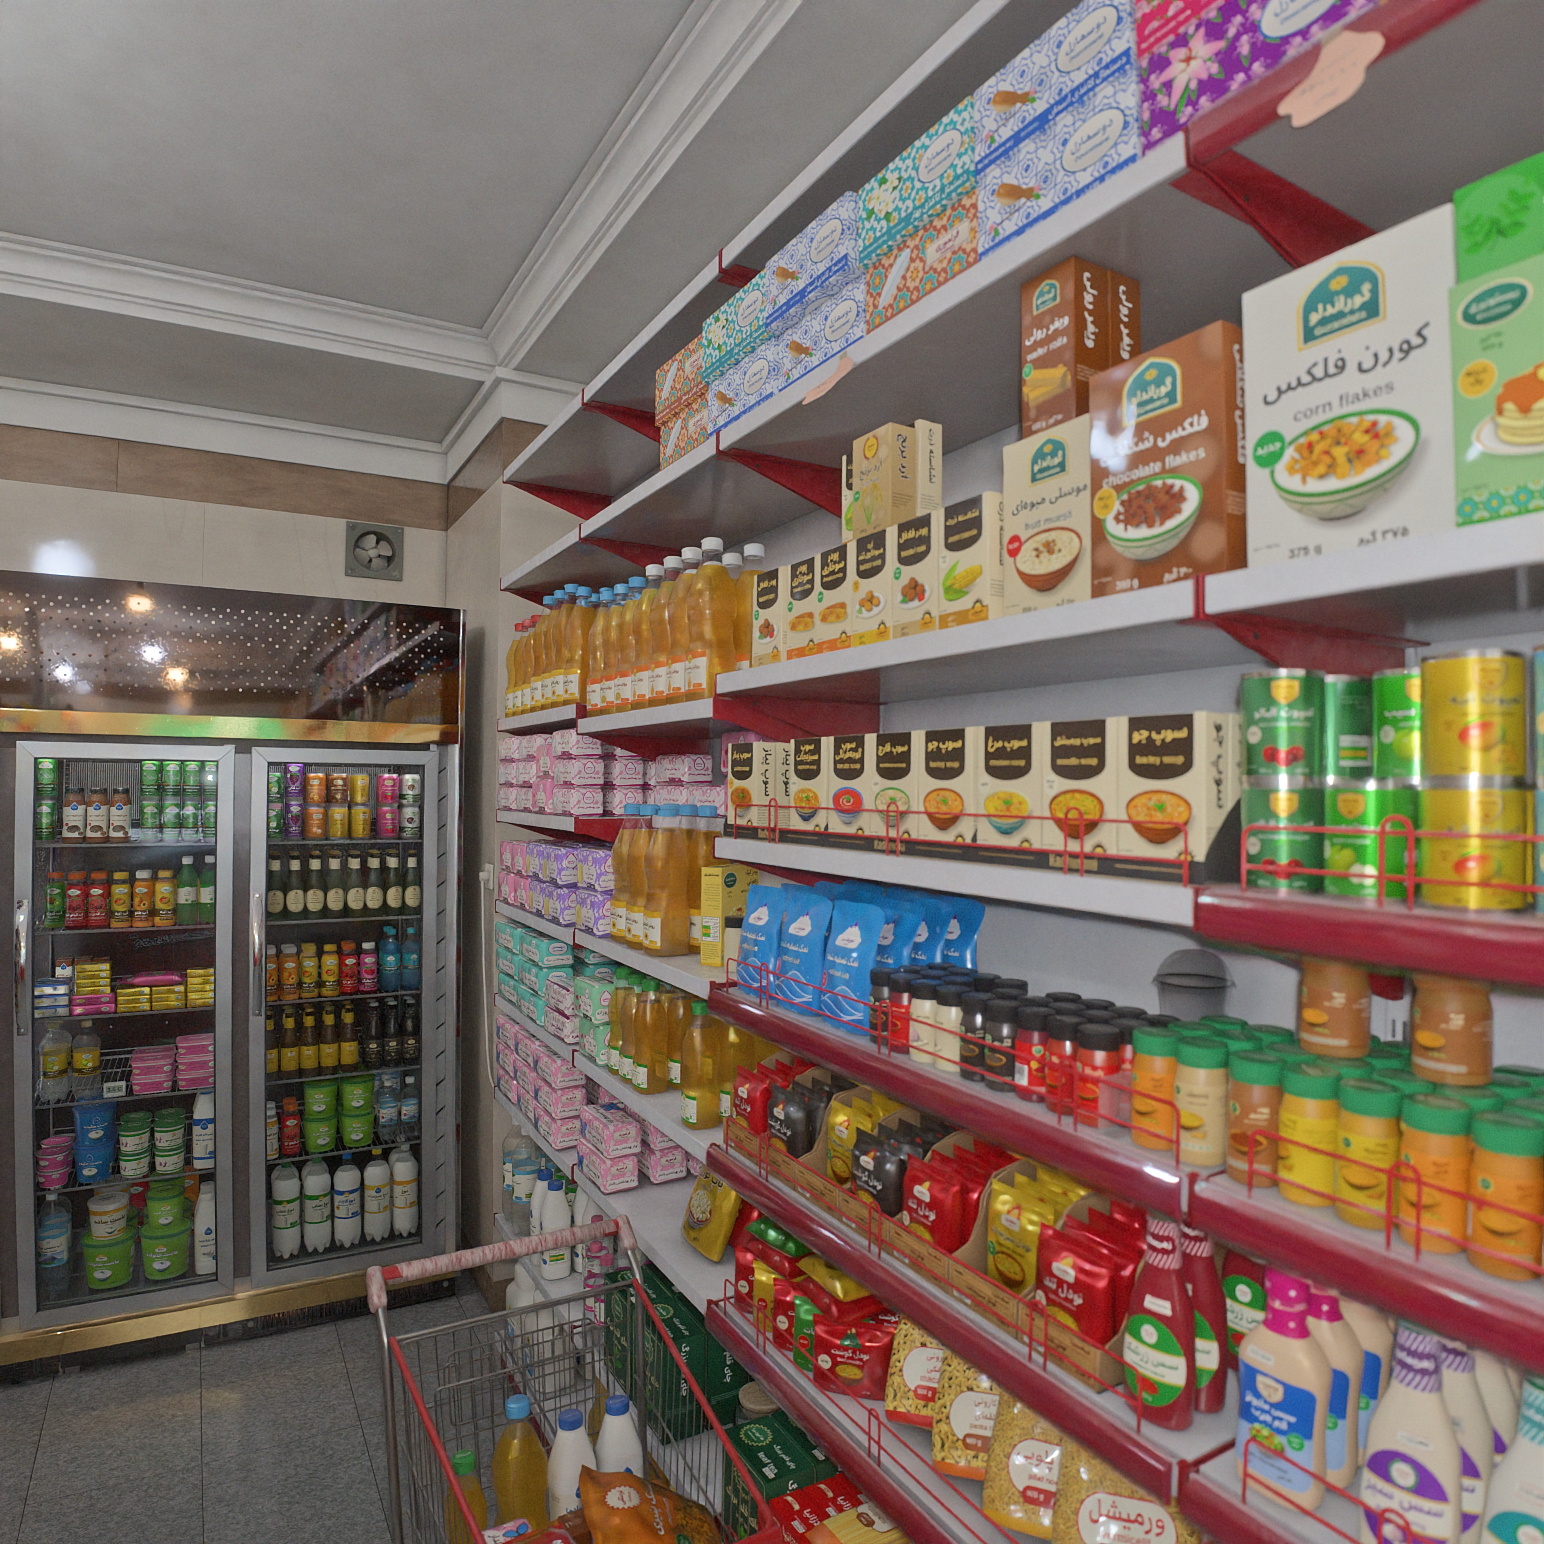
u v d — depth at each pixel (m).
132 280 2.918
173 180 2.492
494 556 3.483
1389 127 0.858
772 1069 1.757
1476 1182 0.720
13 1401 2.753
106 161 2.399
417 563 4.139
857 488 1.432
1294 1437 0.841
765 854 1.614
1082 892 1.034
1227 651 1.152
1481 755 0.727
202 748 3.067
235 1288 3.128
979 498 1.205
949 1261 1.238
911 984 1.321
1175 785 0.962
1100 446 1.041
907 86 1.313
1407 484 0.783
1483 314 0.714
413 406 3.730
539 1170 2.767
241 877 3.162
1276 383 0.884
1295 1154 0.848
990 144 1.187
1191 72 0.940
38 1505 2.342
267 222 2.704
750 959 1.719
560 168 2.478
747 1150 1.673
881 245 1.380
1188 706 1.344
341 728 3.277
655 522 2.282
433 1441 1.446
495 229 2.761
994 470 1.685
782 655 1.615
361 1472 2.545
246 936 3.167
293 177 2.496
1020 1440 1.207
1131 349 1.144
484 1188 3.480
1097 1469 1.120
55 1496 2.379
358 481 4.023
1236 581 0.882
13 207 2.582
